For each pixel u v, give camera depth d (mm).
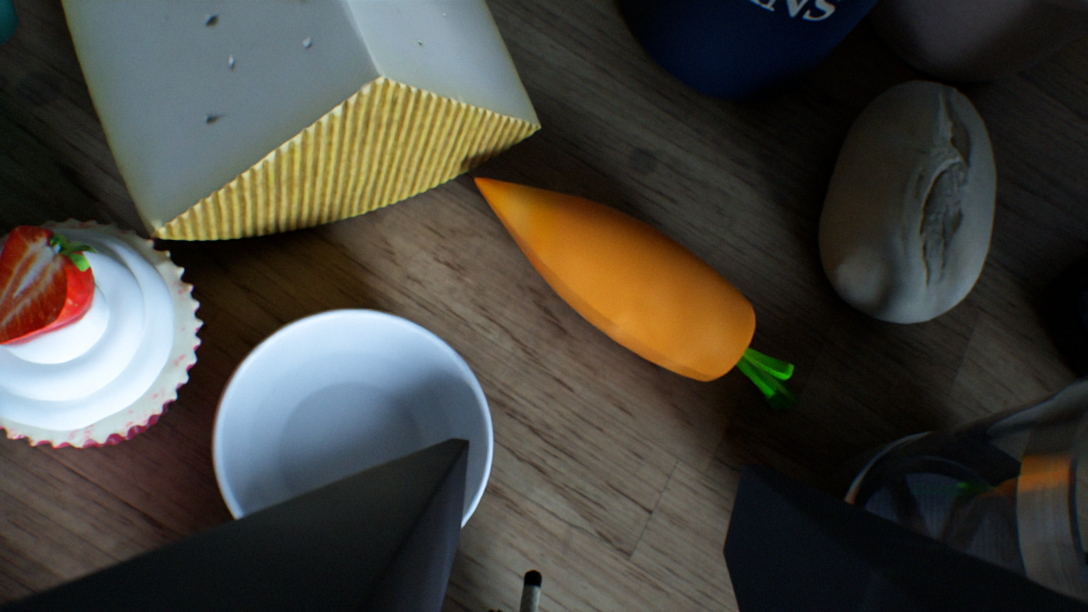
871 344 387
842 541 67
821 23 356
